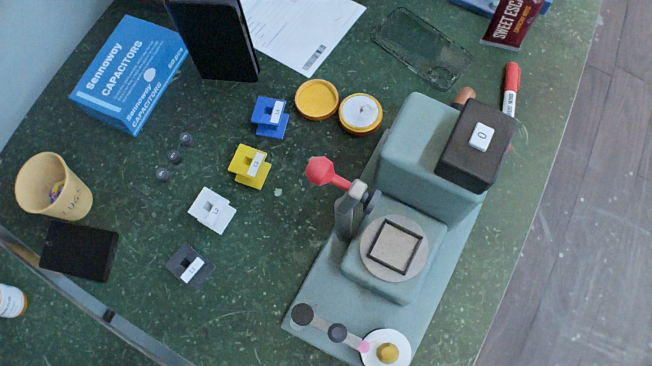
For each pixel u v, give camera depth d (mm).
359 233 500
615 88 1499
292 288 538
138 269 548
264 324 524
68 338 519
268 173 586
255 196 576
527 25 573
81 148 605
